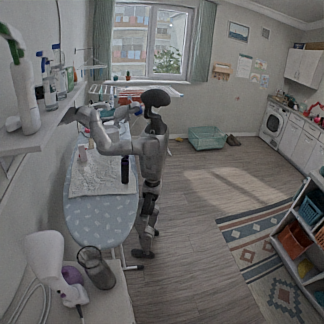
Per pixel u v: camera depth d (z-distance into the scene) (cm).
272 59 267.9
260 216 184.1
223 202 201.3
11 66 28.6
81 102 189.2
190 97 283.6
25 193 59.3
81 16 138.0
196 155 280.4
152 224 149.3
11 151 33.6
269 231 166.2
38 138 38.0
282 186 230.5
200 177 236.5
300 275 109.5
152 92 75.6
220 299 110.4
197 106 296.1
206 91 283.4
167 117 295.3
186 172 243.2
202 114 307.3
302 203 116.4
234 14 209.1
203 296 113.4
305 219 112.2
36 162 73.8
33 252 29.5
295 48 248.2
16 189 52.2
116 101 258.7
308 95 266.6
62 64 56.5
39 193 73.8
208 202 200.2
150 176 97.2
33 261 28.2
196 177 235.9
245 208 194.6
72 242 112.4
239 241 157.5
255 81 290.1
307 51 220.8
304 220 113.3
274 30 232.3
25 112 35.5
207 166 258.3
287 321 93.3
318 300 94.8
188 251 148.7
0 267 36.4
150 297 111.5
